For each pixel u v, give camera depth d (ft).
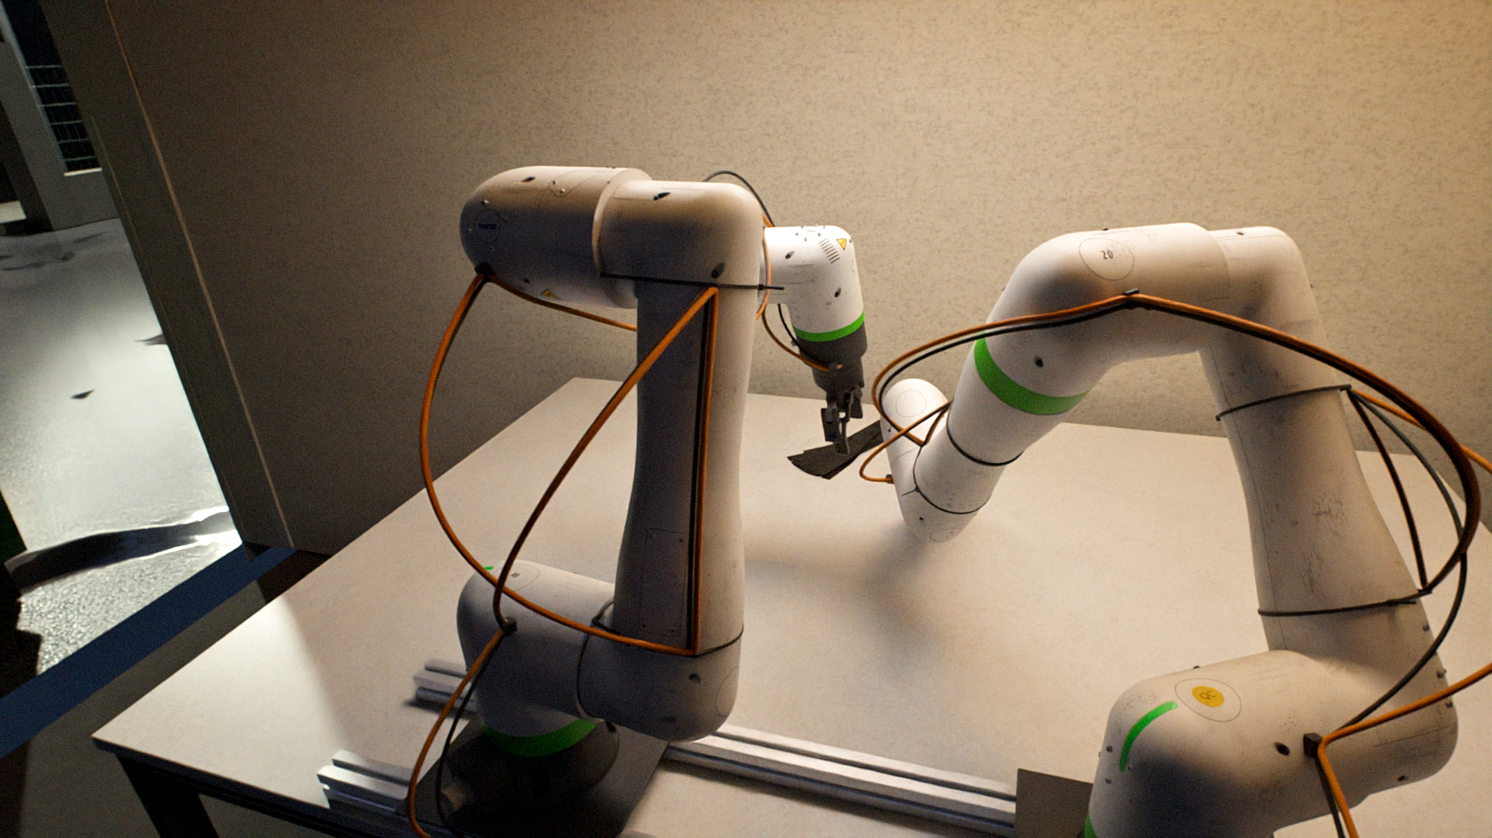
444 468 8.461
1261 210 5.241
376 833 3.067
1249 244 2.435
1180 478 5.132
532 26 6.154
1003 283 5.943
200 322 8.579
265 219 7.745
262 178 7.543
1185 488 5.020
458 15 6.290
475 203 2.407
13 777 6.825
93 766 6.904
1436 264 5.079
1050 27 5.154
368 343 8.031
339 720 3.521
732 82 5.896
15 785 6.747
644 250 2.216
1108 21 5.046
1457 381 5.325
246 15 6.846
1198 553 4.399
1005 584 4.223
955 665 3.697
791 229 3.611
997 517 4.805
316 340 8.225
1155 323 2.334
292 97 7.063
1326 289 5.325
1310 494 2.333
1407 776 2.182
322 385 8.476
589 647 2.528
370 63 6.695
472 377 7.820
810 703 3.521
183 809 3.781
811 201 6.105
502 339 7.517
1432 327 5.235
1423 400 5.435
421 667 3.812
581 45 6.107
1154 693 2.175
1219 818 2.039
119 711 7.488
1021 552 4.475
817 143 5.906
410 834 2.994
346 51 6.713
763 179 6.141
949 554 4.485
